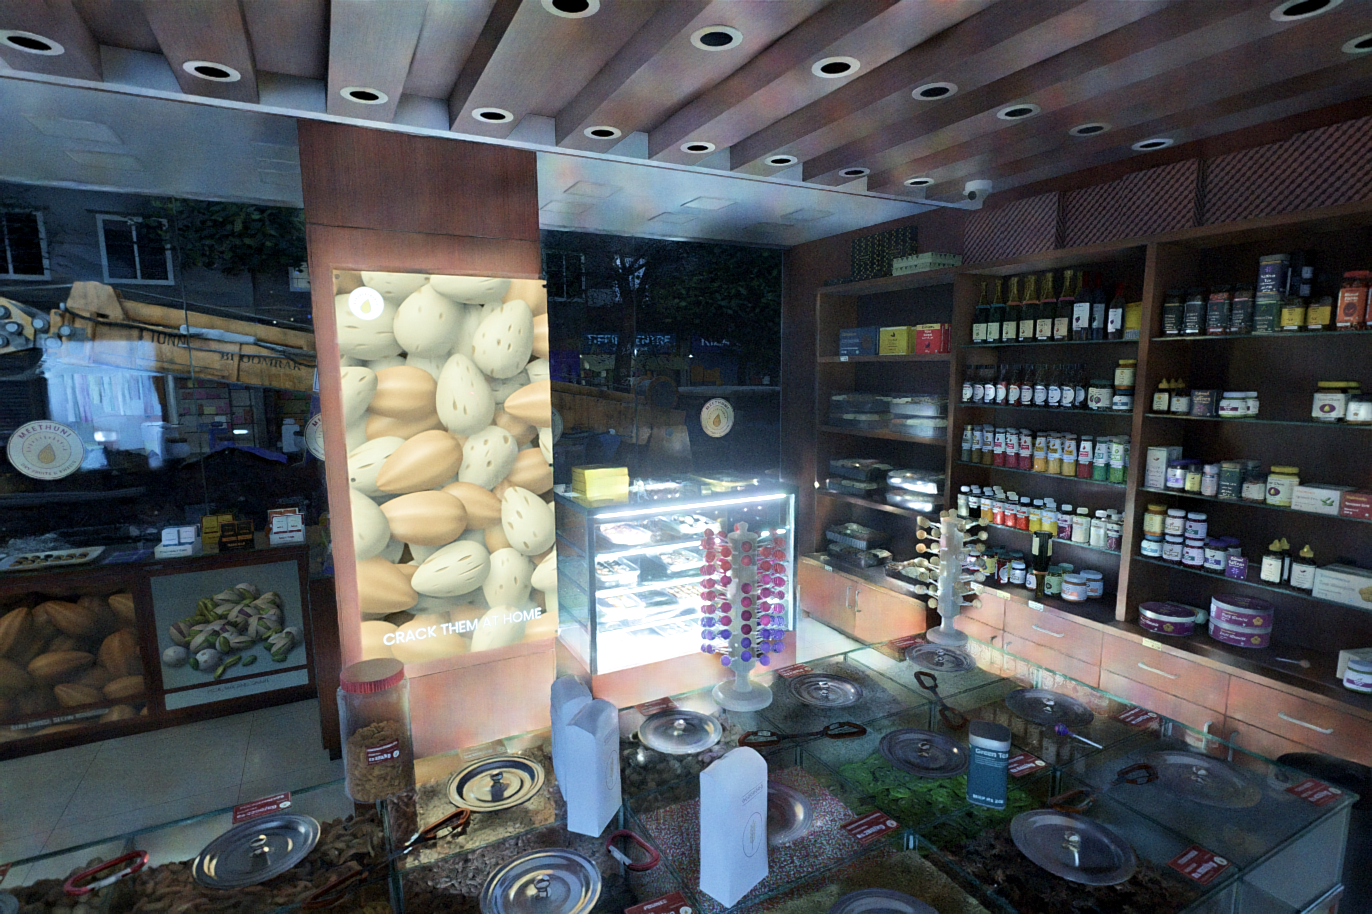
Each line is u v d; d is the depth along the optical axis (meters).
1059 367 3.144
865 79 2.257
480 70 1.998
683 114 2.546
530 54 1.866
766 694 1.709
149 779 2.956
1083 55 2.016
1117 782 1.354
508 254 2.699
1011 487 3.706
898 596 3.912
